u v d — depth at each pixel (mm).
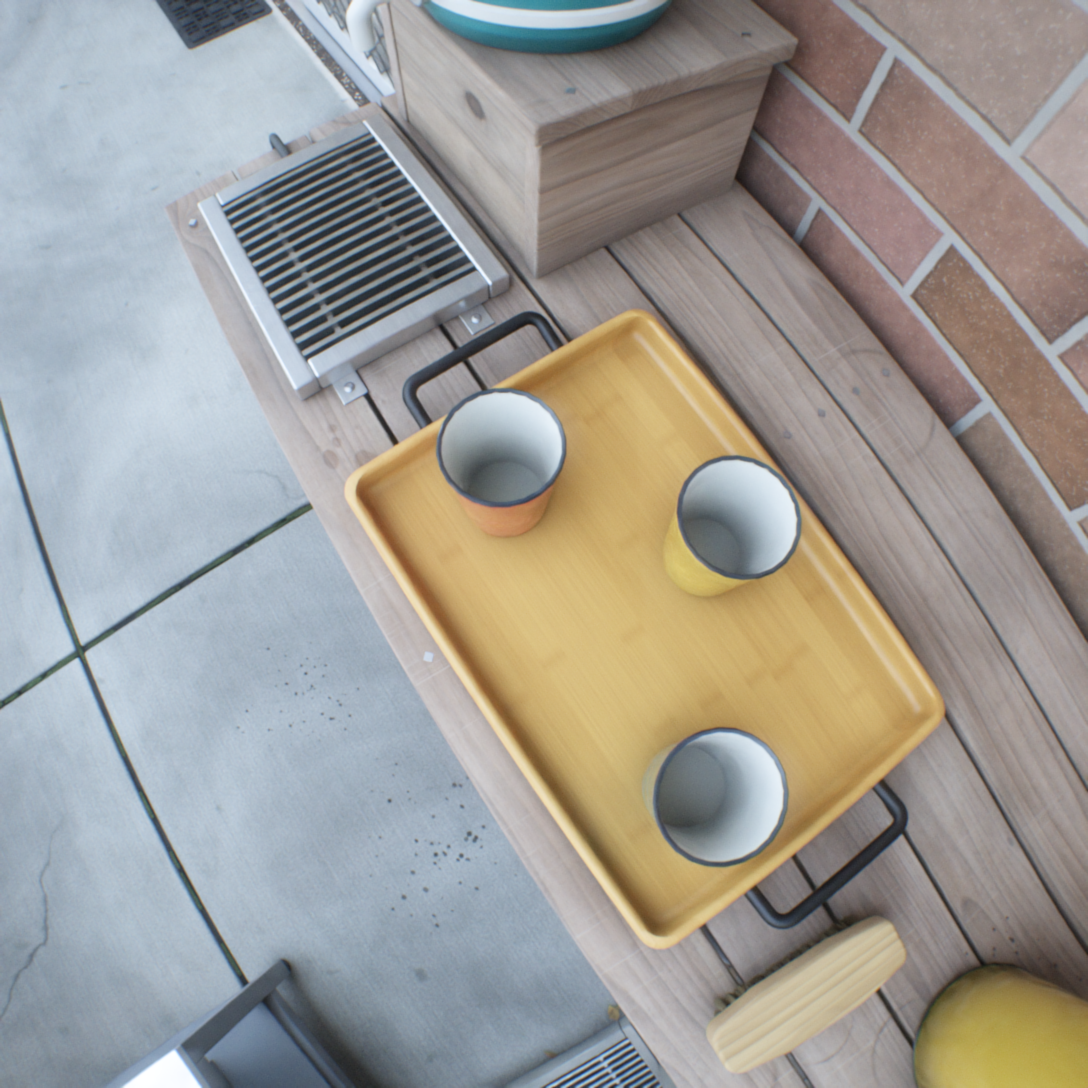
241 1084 966
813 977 403
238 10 1808
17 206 1608
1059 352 431
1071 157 348
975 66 366
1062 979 439
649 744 481
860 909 457
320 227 574
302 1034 1008
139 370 1467
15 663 1287
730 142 542
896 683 494
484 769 482
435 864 1216
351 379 555
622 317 540
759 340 574
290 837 1221
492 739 487
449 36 428
